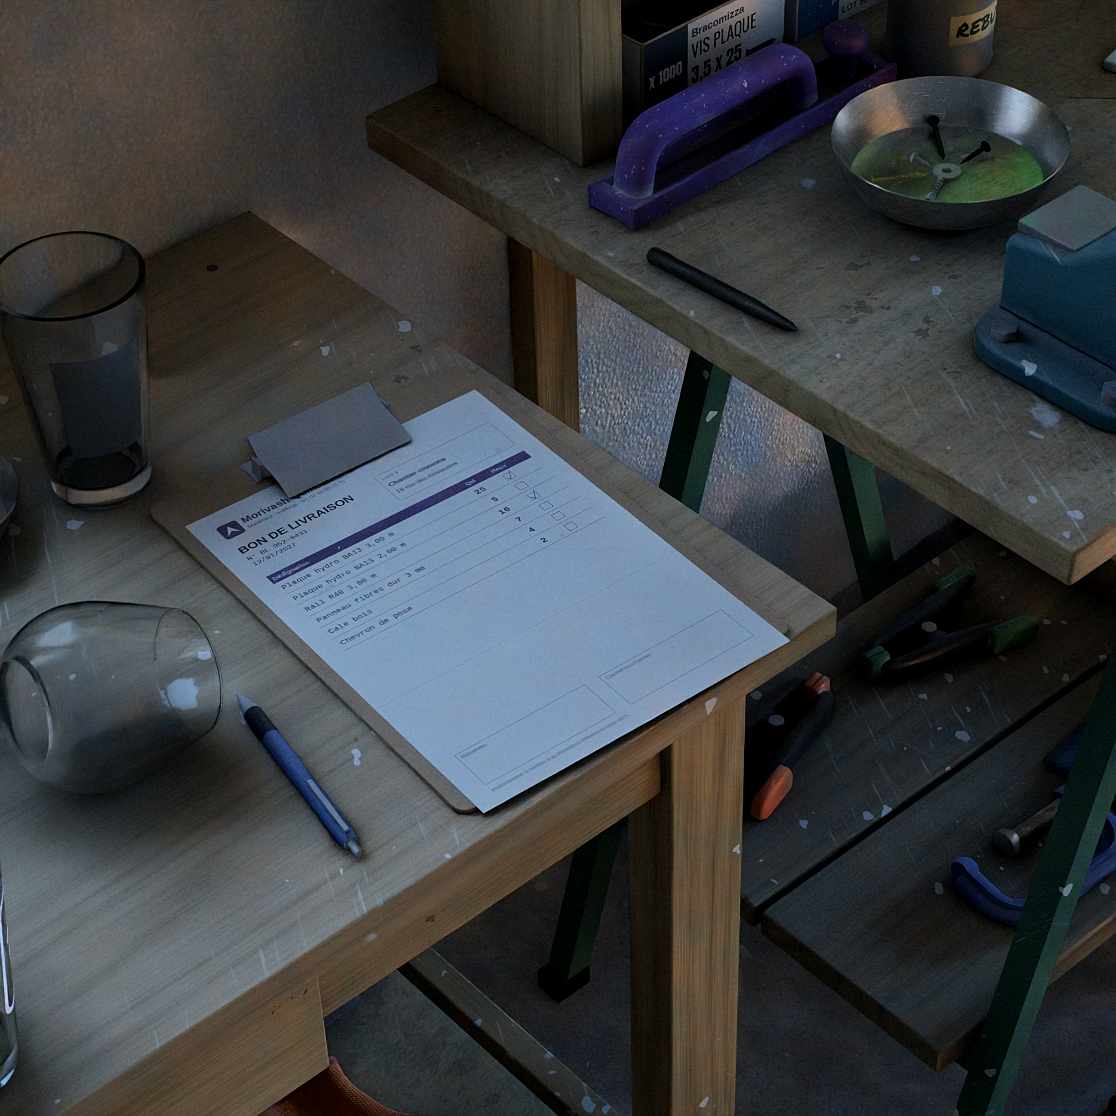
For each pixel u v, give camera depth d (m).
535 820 1.398
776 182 1.723
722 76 1.708
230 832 1.381
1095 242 1.533
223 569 1.535
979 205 1.628
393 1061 1.933
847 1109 2.222
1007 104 1.727
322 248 1.908
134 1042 1.278
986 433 1.520
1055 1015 2.292
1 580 1.537
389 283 1.973
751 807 2.120
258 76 1.788
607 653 1.472
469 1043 1.944
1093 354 1.541
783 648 1.482
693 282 1.633
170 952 1.321
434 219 1.972
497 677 1.460
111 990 1.303
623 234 1.683
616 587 1.514
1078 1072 2.245
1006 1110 2.217
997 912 2.033
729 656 1.467
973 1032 1.969
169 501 1.583
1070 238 1.535
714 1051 1.750
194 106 1.763
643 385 2.243
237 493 1.587
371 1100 1.896
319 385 1.671
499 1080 1.918
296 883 1.353
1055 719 2.207
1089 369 1.539
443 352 1.694
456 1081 1.918
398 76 1.876
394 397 1.654
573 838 1.523
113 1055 1.273
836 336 1.594
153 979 1.308
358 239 1.928
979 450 1.508
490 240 2.025
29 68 1.658
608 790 1.523
